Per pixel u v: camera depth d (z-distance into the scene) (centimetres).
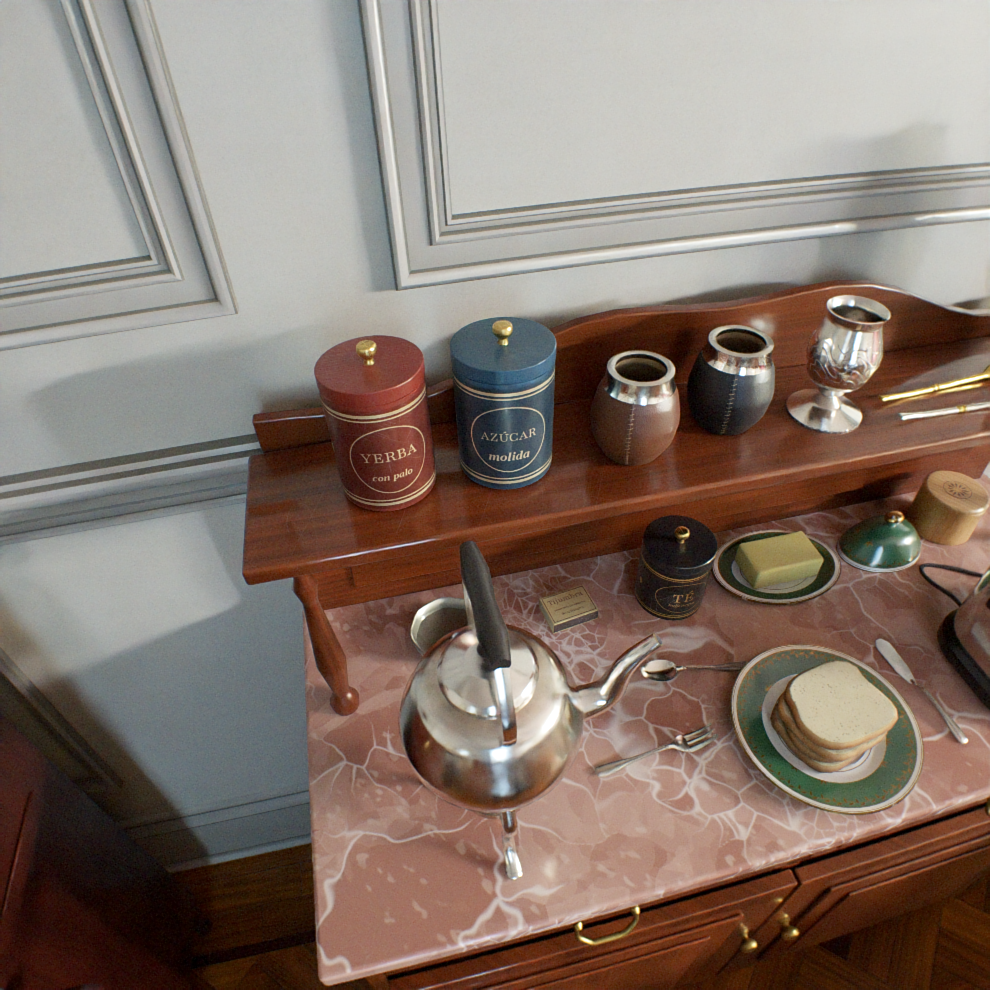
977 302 89.6
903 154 72.6
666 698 80.2
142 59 51.6
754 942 90.3
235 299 66.9
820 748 69.6
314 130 58.9
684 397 76.8
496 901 64.7
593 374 75.4
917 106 69.2
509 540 89.7
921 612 87.6
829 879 82.4
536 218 68.2
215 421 76.1
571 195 68.0
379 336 62.0
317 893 65.7
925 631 85.4
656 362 65.3
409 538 62.1
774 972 125.6
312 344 72.6
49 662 95.9
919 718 76.6
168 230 60.8
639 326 72.5
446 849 68.5
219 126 56.9
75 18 49.1
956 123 71.4
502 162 64.3
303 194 62.3
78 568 85.7
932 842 83.3
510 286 73.2
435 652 57.5
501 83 59.7
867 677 79.0
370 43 53.9
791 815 69.4
